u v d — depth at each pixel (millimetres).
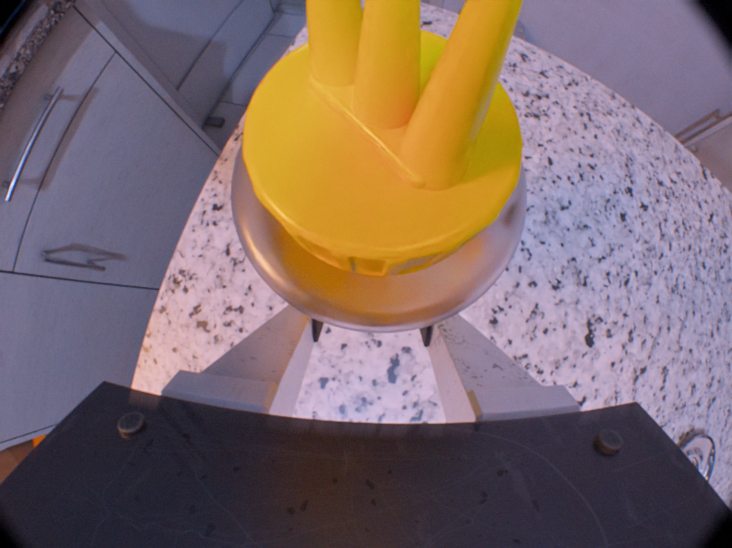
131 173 558
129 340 739
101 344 624
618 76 769
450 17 288
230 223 270
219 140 1120
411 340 256
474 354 97
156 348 262
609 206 261
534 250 260
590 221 260
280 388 80
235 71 1155
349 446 50
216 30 910
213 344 261
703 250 252
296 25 1172
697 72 512
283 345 99
